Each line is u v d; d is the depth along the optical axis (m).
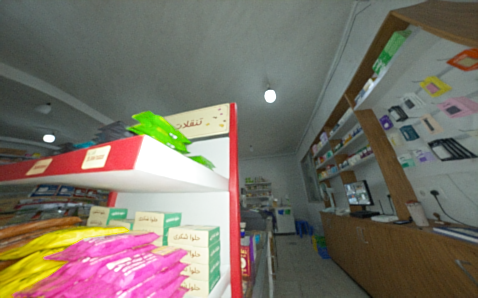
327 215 1.951
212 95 2.383
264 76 2.056
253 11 1.233
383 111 1.078
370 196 1.117
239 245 0.294
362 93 1.130
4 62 1.393
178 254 0.180
